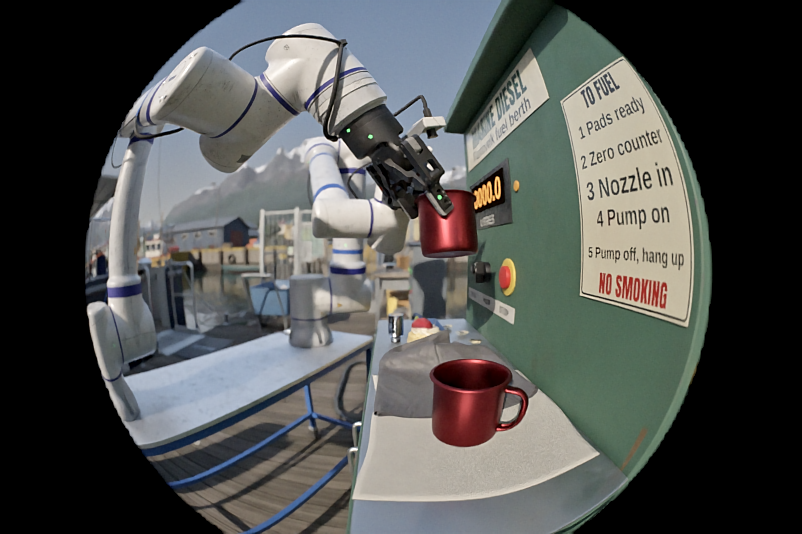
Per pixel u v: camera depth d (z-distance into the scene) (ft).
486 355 1.615
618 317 0.728
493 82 1.653
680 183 0.335
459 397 0.851
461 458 0.803
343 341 4.081
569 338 1.053
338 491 3.391
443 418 0.894
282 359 3.210
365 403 1.341
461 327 2.601
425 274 7.339
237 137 0.977
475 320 2.555
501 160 1.810
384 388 1.356
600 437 0.660
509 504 0.517
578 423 0.847
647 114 0.383
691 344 0.293
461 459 0.797
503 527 0.414
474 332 2.420
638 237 0.613
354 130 1.067
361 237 2.425
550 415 0.983
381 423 1.060
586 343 0.917
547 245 1.282
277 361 3.127
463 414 0.849
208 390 2.082
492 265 2.124
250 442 4.314
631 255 0.658
